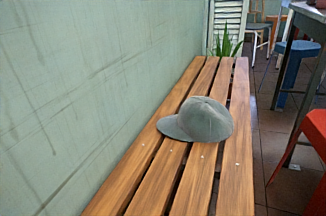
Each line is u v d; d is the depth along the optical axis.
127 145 0.606
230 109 0.757
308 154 1.129
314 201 0.611
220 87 0.936
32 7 0.280
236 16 1.803
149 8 0.632
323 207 0.593
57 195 0.367
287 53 1.324
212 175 0.494
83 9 0.371
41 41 0.300
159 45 0.752
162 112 0.773
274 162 1.095
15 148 0.282
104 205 0.442
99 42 0.425
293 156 1.123
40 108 0.312
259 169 1.060
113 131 0.522
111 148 0.523
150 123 0.712
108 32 0.450
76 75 0.375
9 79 0.263
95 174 0.470
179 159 0.547
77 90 0.382
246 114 0.720
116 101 0.517
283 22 3.226
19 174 0.293
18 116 0.281
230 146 0.579
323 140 0.591
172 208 0.424
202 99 0.635
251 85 1.977
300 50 1.381
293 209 0.859
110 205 0.441
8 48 0.258
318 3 0.862
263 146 1.210
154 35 0.696
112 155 0.532
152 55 0.701
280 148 1.186
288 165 1.048
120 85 0.526
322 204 0.593
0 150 0.264
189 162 0.536
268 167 1.067
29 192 0.312
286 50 1.317
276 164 1.081
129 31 0.535
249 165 0.512
